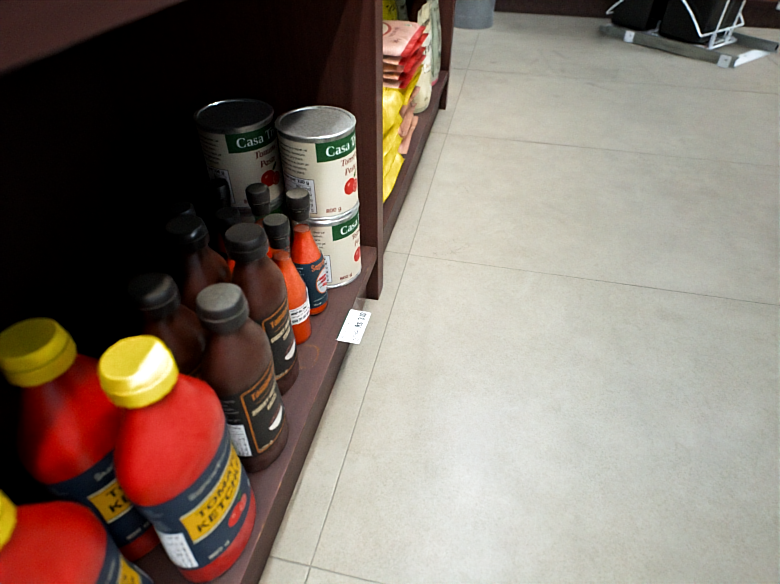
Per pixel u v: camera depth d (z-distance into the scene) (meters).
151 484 0.326
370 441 0.681
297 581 0.548
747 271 0.974
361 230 0.803
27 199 0.625
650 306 0.894
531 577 0.554
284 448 0.538
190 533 0.382
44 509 0.287
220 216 0.551
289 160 0.615
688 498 0.625
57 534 0.282
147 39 0.671
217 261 0.517
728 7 2.003
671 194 1.196
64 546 0.283
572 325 0.855
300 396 0.590
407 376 0.767
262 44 0.643
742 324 0.862
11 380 0.315
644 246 1.033
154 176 0.821
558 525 0.598
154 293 0.404
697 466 0.658
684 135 1.455
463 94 1.687
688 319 0.870
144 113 0.747
